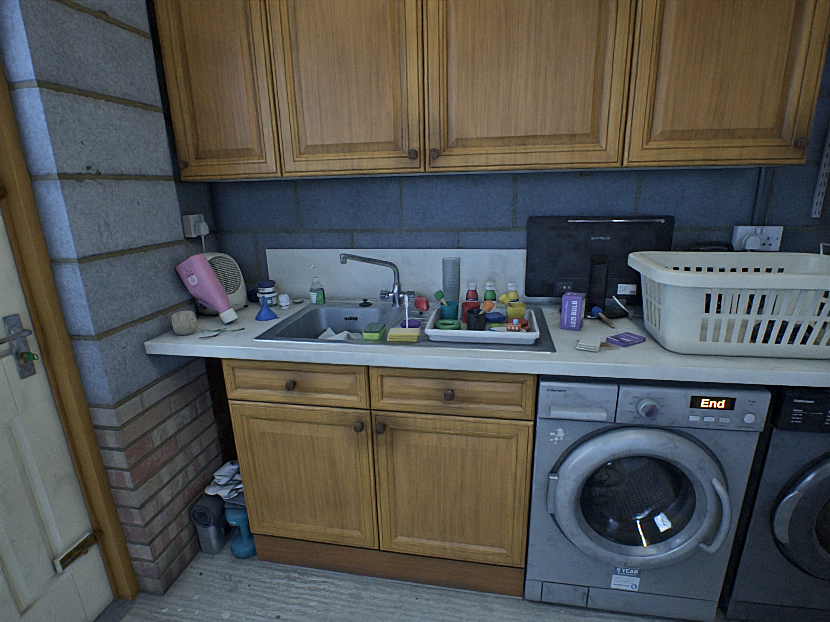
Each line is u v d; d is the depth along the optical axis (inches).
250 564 64.42
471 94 51.08
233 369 55.08
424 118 53.36
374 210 69.65
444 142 53.19
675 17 45.38
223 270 66.50
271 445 57.20
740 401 44.31
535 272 62.84
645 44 46.48
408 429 52.78
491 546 55.83
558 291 62.16
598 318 59.69
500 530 54.76
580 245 60.17
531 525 53.43
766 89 45.71
